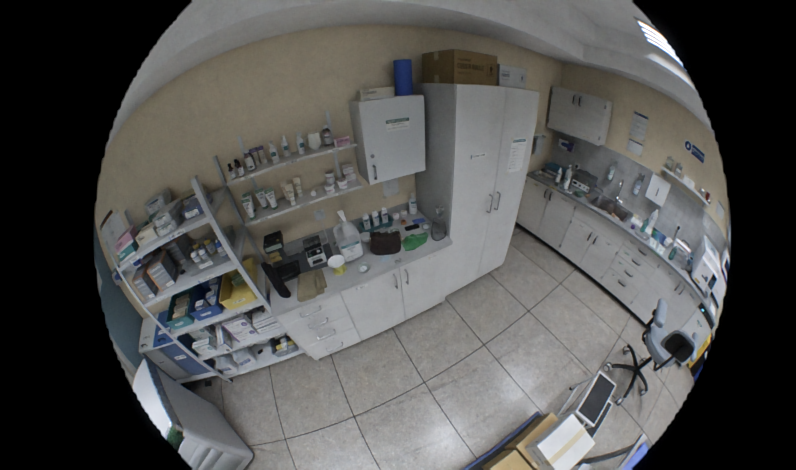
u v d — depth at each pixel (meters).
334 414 1.446
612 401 1.182
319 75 1.180
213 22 0.397
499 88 1.254
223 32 0.499
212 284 1.288
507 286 2.441
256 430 1.203
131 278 0.901
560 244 2.643
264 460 0.989
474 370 1.730
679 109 0.898
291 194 1.340
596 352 1.631
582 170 2.384
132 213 0.785
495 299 2.316
